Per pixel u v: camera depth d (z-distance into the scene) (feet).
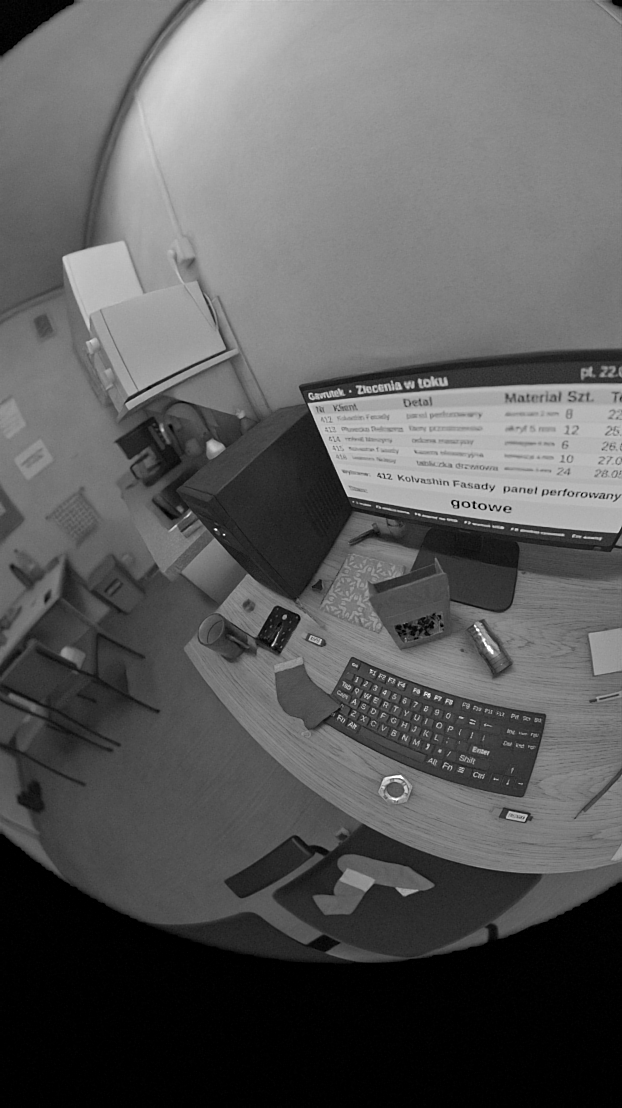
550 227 0.736
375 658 1.222
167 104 0.815
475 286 1.134
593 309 0.833
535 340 1.114
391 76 0.498
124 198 1.846
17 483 3.129
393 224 1.133
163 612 4.655
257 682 1.226
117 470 5.486
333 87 0.630
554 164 0.517
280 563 1.624
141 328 1.693
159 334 1.839
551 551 1.329
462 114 0.550
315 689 1.114
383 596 0.863
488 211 0.853
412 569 1.661
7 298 2.177
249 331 2.226
